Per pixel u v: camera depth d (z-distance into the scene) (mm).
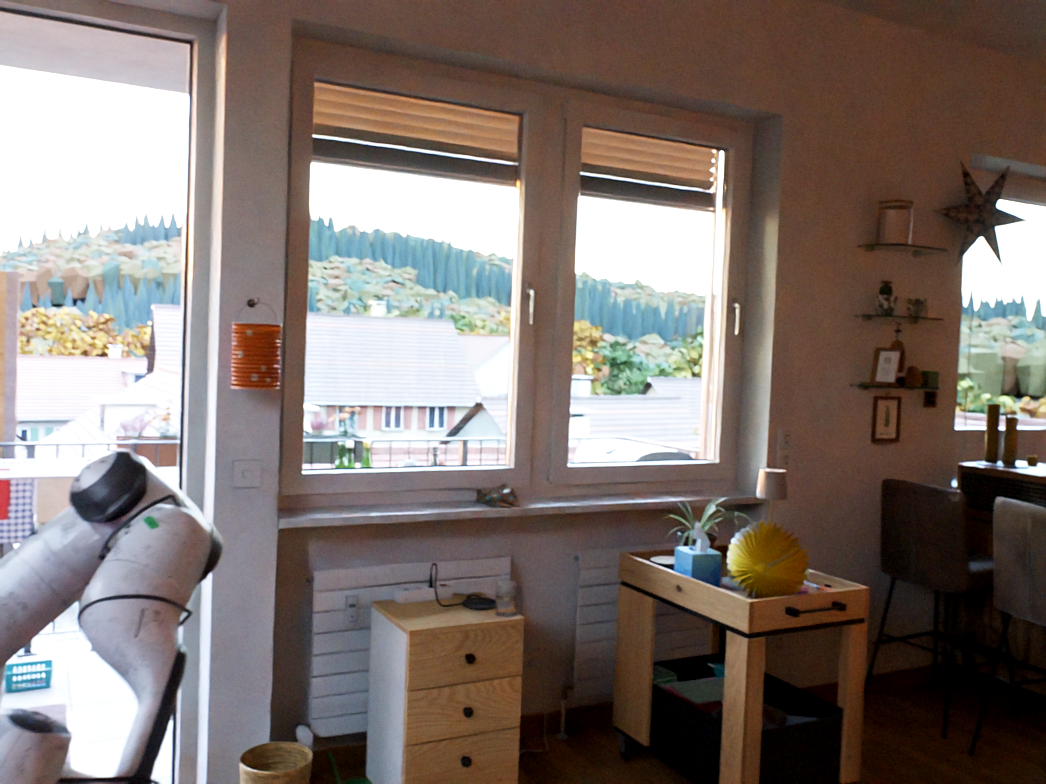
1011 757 3714
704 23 3734
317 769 3332
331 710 3264
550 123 3643
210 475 3008
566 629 3797
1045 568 3446
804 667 4168
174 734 3167
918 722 4039
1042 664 4131
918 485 4003
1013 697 4133
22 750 849
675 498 3804
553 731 3777
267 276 2998
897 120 4257
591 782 3357
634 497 3788
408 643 2882
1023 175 4999
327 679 3251
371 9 3109
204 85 3051
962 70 4437
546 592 3744
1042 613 3463
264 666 3059
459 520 3552
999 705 4280
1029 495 4201
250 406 2995
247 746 3047
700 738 3137
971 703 4291
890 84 4225
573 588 3802
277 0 2968
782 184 3964
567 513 3770
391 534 3429
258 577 3035
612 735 3775
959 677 4642
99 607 1049
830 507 4190
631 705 3461
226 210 2929
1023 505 3521
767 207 4024
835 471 4193
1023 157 4674
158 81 4559
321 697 3253
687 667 3685
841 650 3232
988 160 4668
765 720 3086
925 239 4381
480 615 3066
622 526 3896
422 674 2904
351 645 3285
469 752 2994
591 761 3529
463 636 2962
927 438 4459
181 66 4289
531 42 3386
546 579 3741
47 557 1247
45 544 1253
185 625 3111
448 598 3242
